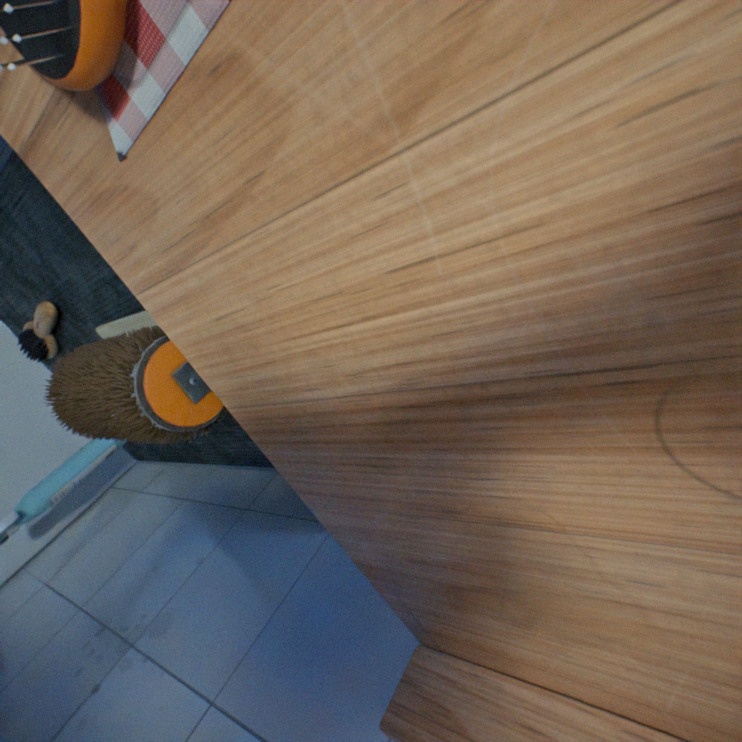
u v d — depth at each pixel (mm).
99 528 959
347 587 501
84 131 204
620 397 152
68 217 556
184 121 173
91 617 706
